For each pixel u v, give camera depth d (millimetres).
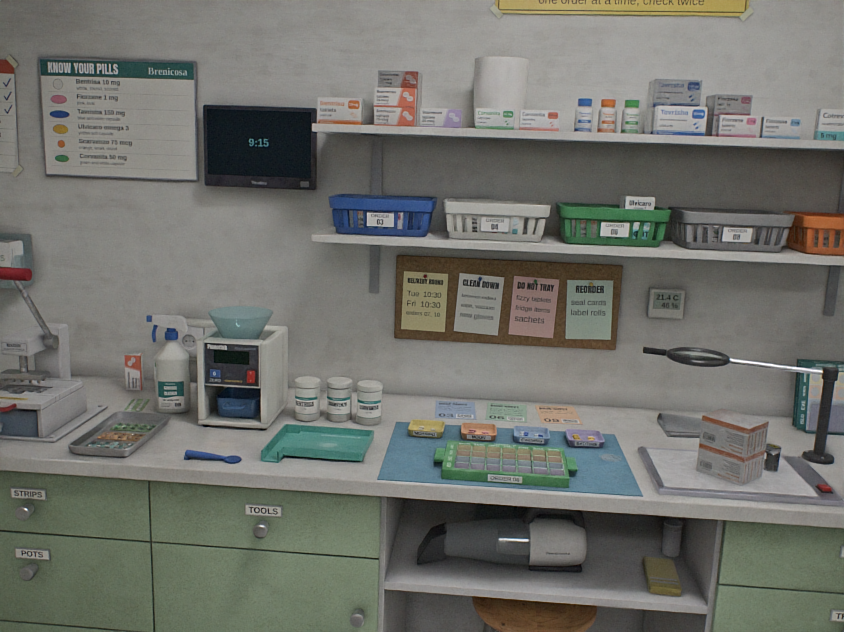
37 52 2170
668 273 2144
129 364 2204
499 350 2225
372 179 2157
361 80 2112
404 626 2363
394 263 2202
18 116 2210
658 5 2011
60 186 2239
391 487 1666
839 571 1640
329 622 1764
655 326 2175
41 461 1723
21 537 1787
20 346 1852
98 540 1772
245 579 1760
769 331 2151
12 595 1819
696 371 2190
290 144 2114
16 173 2239
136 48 2145
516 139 2018
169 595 1784
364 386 1980
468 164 2132
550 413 2144
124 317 2300
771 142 1823
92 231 2257
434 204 1969
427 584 1749
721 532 1665
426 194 2157
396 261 2189
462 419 2073
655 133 1883
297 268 2228
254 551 1745
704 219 1889
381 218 1965
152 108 2165
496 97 1944
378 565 1727
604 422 2089
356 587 1741
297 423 1999
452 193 2150
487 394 2253
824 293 2119
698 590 1764
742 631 1685
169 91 2153
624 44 2039
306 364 2281
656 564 1835
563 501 1640
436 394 2266
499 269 2168
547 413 2143
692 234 1910
